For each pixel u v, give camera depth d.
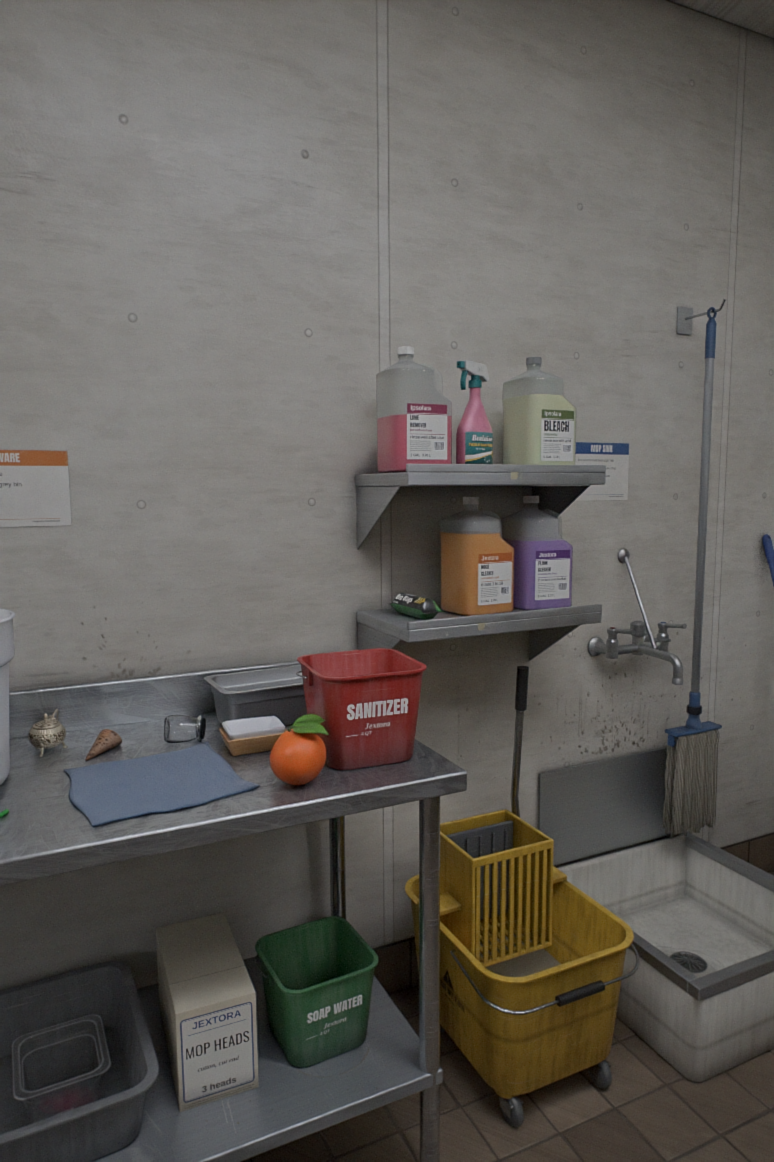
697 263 2.327
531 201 2.052
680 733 2.333
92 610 1.683
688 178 2.276
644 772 2.449
